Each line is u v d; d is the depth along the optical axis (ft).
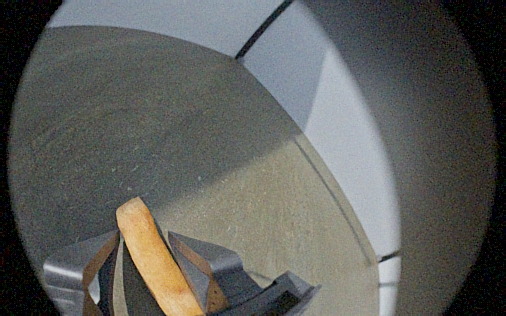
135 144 0.437
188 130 0.660
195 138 0.664
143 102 0.547
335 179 1.981
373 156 1.602
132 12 0.617
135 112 0.493
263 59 2.050
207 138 0.719
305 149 1.693
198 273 0.256
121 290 0.176
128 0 0.478
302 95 1.933
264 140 1.109
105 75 0.429
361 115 1.563
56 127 0.197
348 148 1.787
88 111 0.322
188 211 0.458
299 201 0.961
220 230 0.495
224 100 1.059
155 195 0.407
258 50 2.036
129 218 0.258
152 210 0.374
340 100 1.665
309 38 1.571
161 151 0.505
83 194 0.230
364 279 1.009
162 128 0.560
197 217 0.467
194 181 0.541
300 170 1.252
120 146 0.388
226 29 1.557
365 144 1.633
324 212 1.138
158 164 0.470
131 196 0.347
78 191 0.219
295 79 1.907
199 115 0.773
